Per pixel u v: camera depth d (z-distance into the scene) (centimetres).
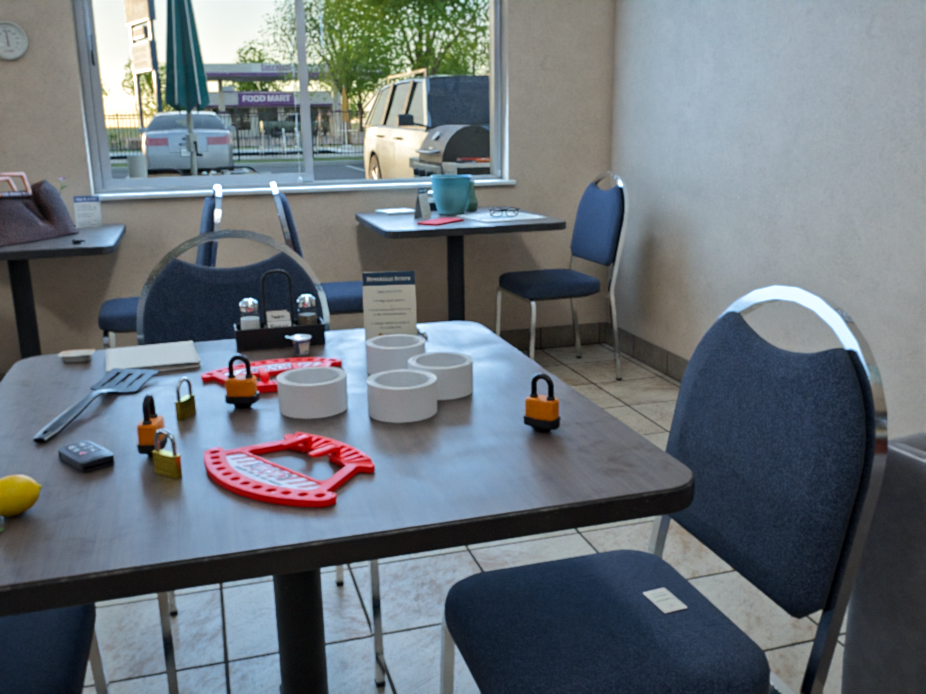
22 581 80.7
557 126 429.8
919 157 253.4
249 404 128.4
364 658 195.1
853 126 277.8
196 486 101.5
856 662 125.8
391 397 121.2
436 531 91.4
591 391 383.7
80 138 369.8
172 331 193.8
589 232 401.6
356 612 213.5
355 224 412.6
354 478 103.2
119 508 96.0
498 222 357.8
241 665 193.1
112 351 157.6
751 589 221.0
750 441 123.5
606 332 463.1
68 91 364.2
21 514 94.8
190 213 390.0
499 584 133.8
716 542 128.9
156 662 194.6
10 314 378.4
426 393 122.6
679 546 243.9
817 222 298.3
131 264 387.9
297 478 101.4
